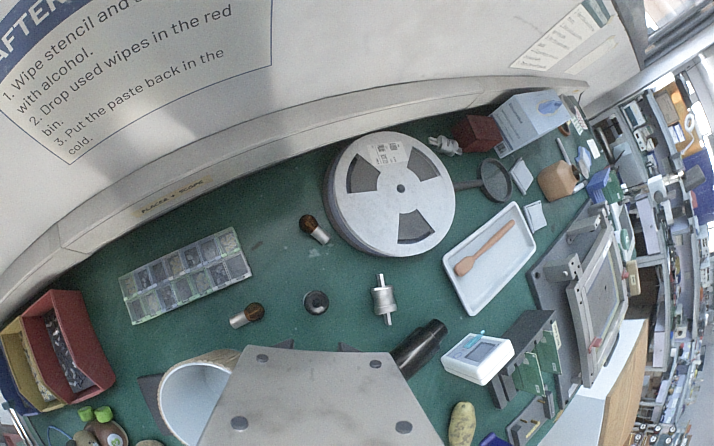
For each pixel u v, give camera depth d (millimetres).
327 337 310
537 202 463
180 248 282
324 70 220
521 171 464
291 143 270
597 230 533
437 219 345
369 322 329
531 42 283
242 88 190
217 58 142
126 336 234
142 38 88
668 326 925
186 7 89
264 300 299
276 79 201
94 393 169
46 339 158
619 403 476
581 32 260
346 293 329
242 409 72
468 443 293
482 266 393
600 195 577
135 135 158
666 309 961
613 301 450
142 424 207
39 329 151
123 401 207
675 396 1097
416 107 323
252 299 296
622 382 490
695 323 735
